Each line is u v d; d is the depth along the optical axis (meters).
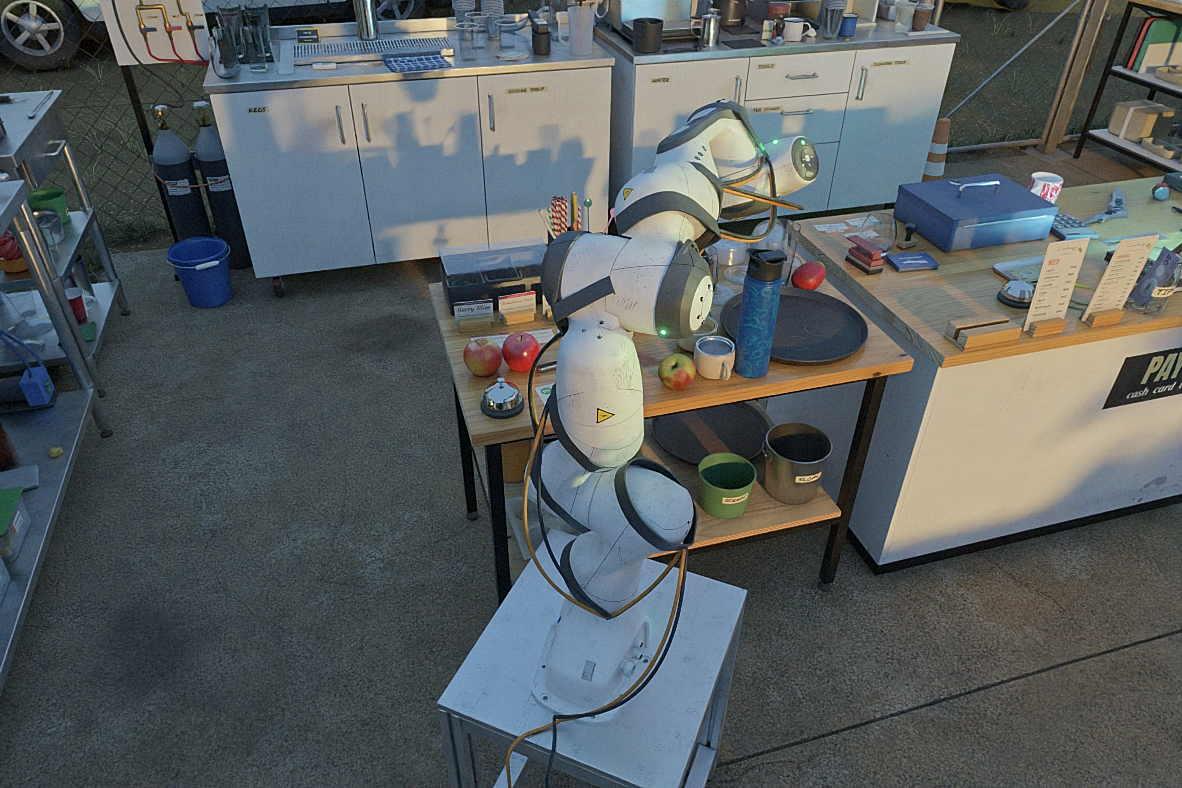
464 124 3.260
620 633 1.280
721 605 1.455
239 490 2.544
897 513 2.118
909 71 3.687
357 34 3.541
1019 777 1.820
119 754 1.844
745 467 2.065
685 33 3.475
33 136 2.585
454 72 3.134
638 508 1.118
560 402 1.035
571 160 3.471
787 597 2.224
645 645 1.363
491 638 1.393
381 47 3.279
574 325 1.010
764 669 2.039
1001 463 2.124
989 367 1.901
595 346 0.974
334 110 3.094
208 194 3.526
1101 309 1.903
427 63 3.161
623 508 1.122
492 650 1.374
